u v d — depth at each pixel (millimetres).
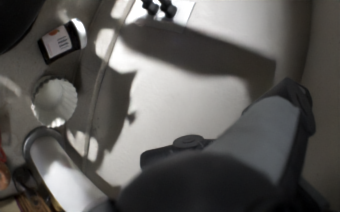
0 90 136
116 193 310
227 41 215
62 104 281
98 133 318
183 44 241
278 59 187
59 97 282
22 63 174
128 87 282
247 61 205
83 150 318
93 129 325
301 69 172
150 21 258
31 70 201
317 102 110
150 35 263
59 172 207
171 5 215
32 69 202
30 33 166
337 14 72
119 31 284
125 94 285
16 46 147
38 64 213
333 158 57
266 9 187
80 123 315
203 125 232
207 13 224
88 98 299
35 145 230
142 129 272
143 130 271
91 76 295
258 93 201
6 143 160
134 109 277
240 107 211
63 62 275
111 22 275
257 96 201
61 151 266
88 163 344
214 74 225
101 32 285
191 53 237
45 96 242
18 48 153
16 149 190
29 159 223
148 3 220
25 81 194
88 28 297
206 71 229
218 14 218
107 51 281
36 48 194
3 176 125
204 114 231
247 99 207
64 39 205
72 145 338
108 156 310
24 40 160
